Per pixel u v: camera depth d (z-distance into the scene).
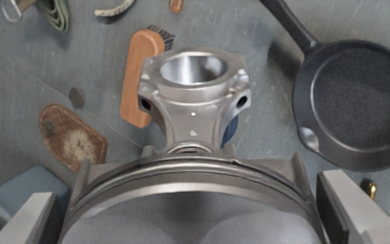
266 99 0.630
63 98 0.863
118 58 0.750
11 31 0.881
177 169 0.131
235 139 0.682
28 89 0.915
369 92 0.543
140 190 0.127
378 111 0.545
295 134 0.624
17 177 0.920
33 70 0.885
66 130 0.885
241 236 0.134
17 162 1.039
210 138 0.218
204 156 0.136
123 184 0.132
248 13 0.598
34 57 0.869
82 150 0.879
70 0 0.763
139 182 0.130
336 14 0.536
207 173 0.130
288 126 0.626
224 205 0.128
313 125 0.589
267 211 0.129
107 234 0.135
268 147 0.655
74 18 0.773
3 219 0.843
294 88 0.565
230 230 0.134
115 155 0.839
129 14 0.705
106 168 0.180
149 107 0.253
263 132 0.651
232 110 0.240
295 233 0.134
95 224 0.134
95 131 0.841
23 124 0.969
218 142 0.209
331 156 0.576
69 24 0.785
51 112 0.892
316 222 0.142
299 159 0.173
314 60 0.547
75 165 0.909
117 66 0.758
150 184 0.128
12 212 0.849
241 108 0.250
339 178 0.155
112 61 0.760
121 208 0.128
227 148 0.159
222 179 0.129
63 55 0.821
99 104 0.814
